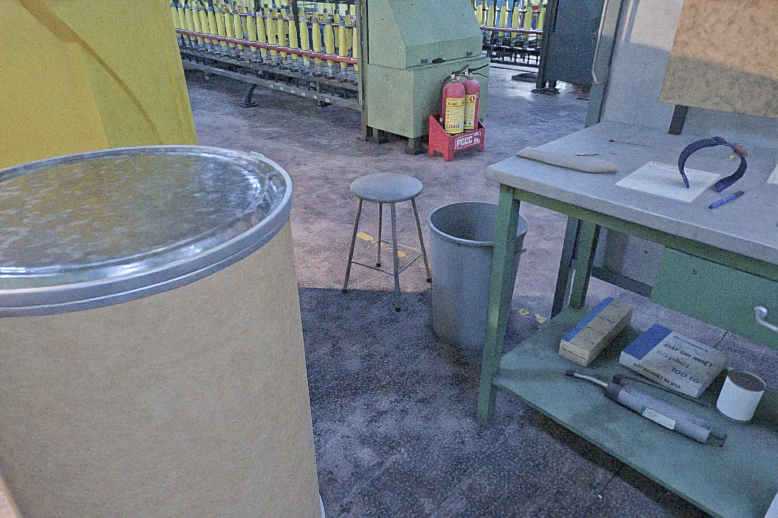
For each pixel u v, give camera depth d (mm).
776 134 1343
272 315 845
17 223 767
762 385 1348
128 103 1553
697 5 1313
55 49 1343
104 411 711
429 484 1430
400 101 3866
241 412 838
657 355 1547
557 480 1442
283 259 860
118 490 782
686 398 1310
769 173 1179
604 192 1089
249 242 737
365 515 1351
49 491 781
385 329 2044
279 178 950
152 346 694
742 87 1304
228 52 6042
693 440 1330
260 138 4372
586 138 1434
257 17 4852
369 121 4185
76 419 709
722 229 932
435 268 1860
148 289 654
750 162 1246
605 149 1346
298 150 4081
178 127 1861
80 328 647
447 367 1847
